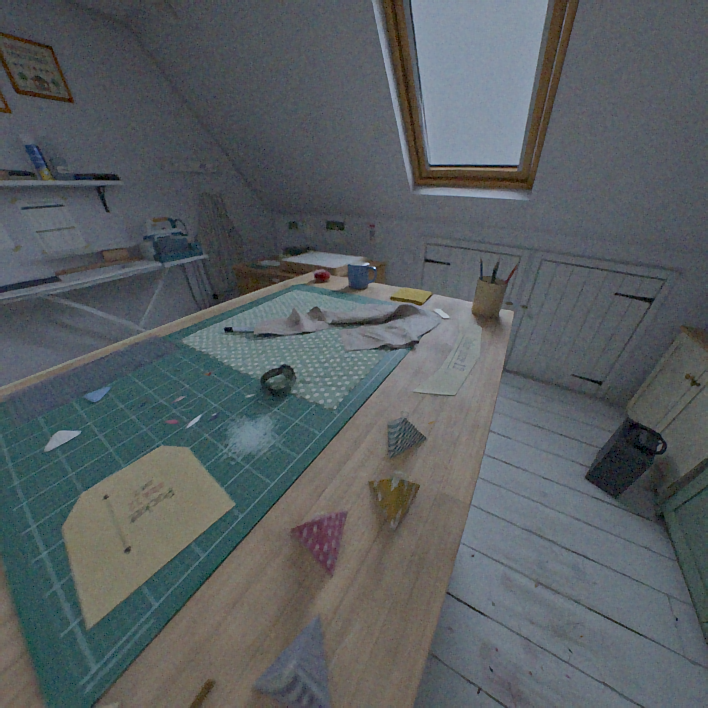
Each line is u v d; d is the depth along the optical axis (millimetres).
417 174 1668
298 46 1141
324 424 404
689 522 918
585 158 1107
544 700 662
